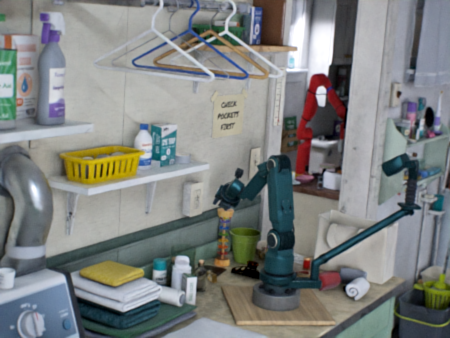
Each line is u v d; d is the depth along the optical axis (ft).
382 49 13.133
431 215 16.733
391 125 13.600
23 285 6.509
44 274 6.803
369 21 13.193
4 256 6.806
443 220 16.916
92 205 7.763
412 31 14.091
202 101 9.036
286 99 20.900
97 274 7.092
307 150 18.420
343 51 21.768
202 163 8.374
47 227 6.711
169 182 8.761
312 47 21.436
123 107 7.909
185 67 7.591
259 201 10.459
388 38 13.078
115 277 7.045
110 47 7.608
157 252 8.788
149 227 8.590
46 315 6.591
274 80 10.186
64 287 6.806
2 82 5.683
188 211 8.999
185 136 8.871
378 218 14.209
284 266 7.959
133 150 7.629
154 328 7.299
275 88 10.241
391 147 13.651
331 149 22.048
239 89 9.648
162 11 8.174
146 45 8.049
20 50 6.245
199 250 9.382
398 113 14.186
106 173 7.318
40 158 7.081
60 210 7.402
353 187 13.739
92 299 7.070
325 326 7.758
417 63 13.918
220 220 9.361
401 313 14.793
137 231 8.416
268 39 9.432
